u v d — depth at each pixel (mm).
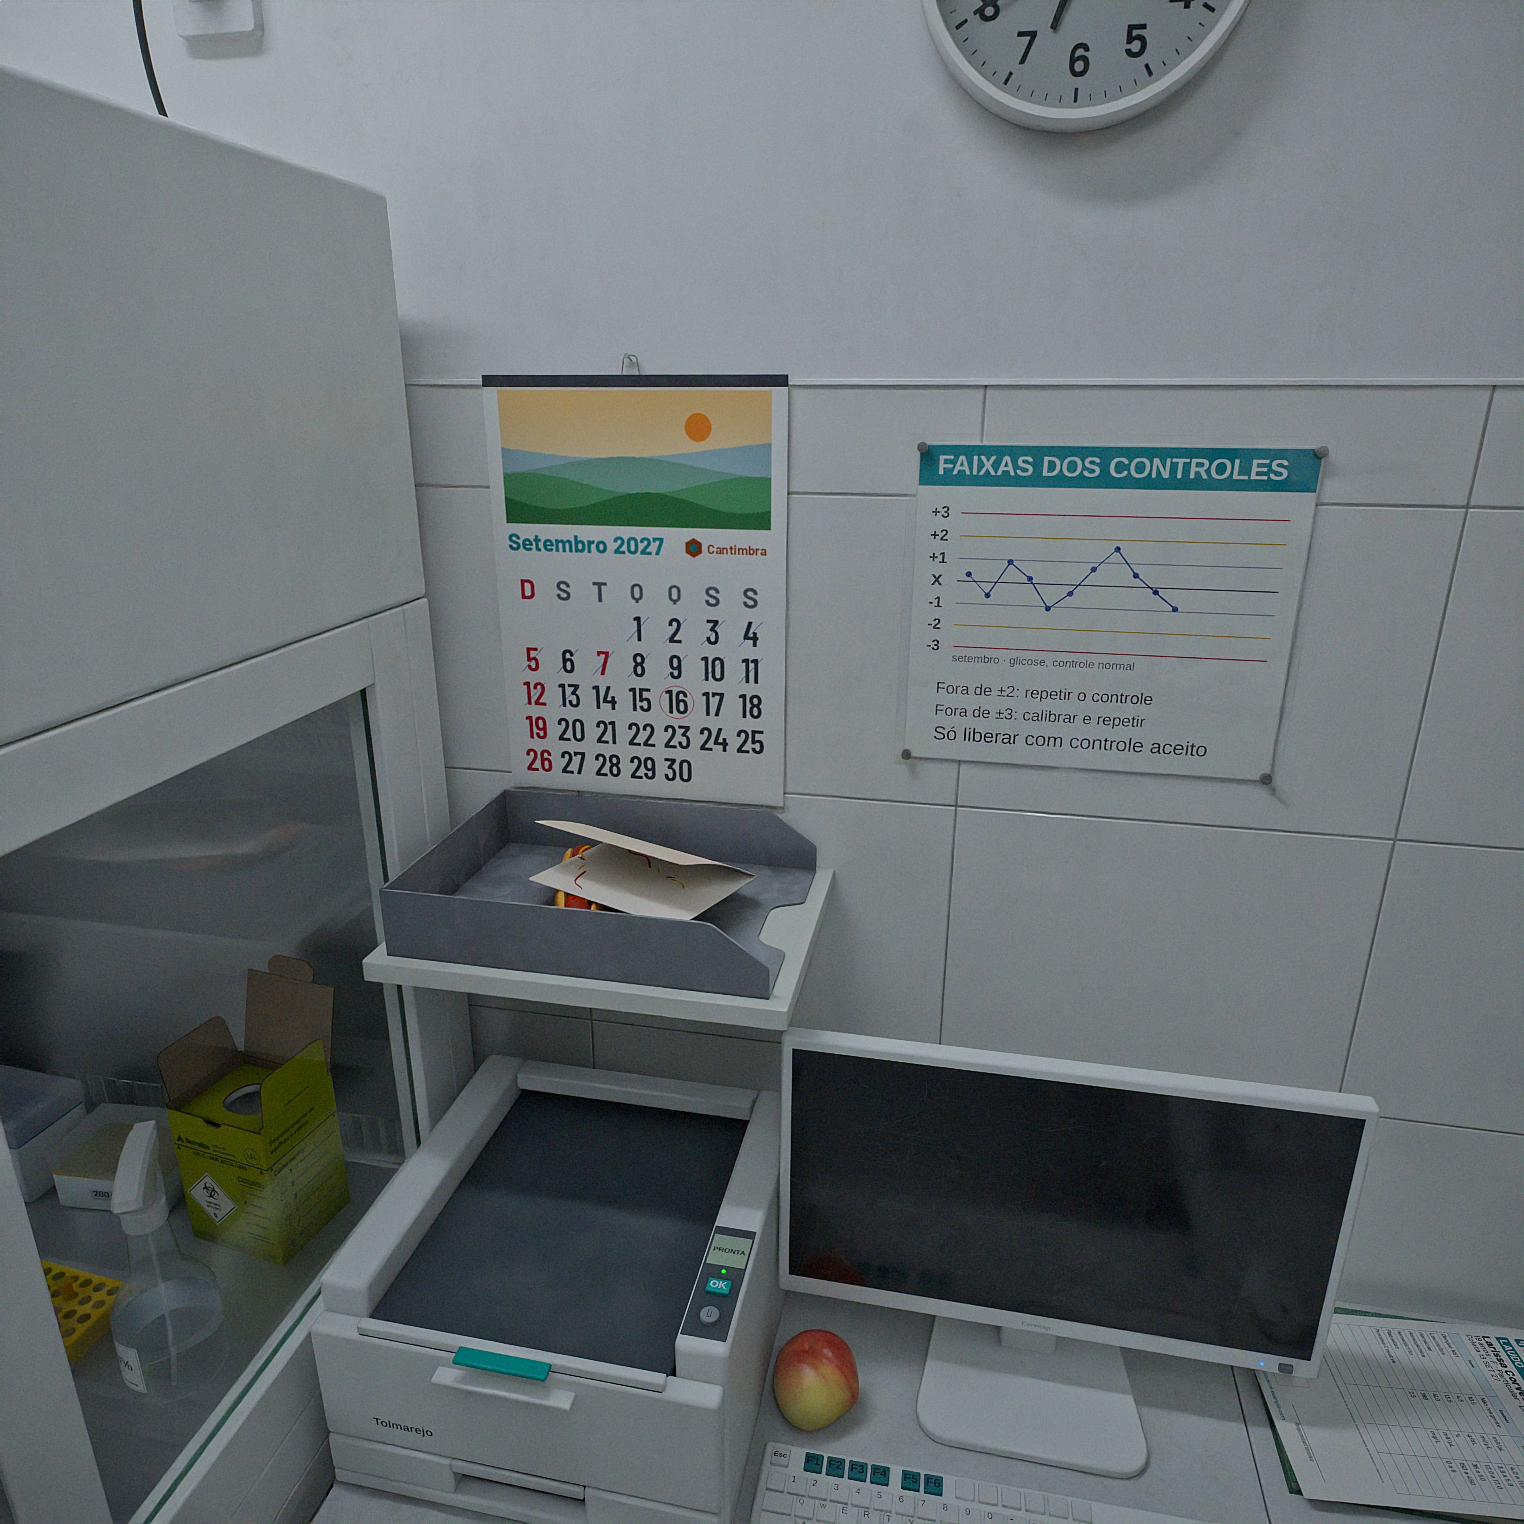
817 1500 931
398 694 1007
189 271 710
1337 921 1021
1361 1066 1063
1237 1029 1078
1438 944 1008
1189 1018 1085
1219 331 884
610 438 1013
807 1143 993
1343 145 826
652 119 921
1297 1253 923
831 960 1149
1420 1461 962
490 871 1098
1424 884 993
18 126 580
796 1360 999
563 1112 1157
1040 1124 935
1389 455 886
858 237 917
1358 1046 1057
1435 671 932
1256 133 835
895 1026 1159
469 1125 1090
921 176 892
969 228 897
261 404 789
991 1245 987
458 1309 907
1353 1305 1148
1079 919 1075
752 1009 863
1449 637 921
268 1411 886
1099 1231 958
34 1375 649
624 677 1089
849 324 941
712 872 1025
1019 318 912
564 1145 1106
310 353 842
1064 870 1062
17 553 598
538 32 917
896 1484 945
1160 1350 987
